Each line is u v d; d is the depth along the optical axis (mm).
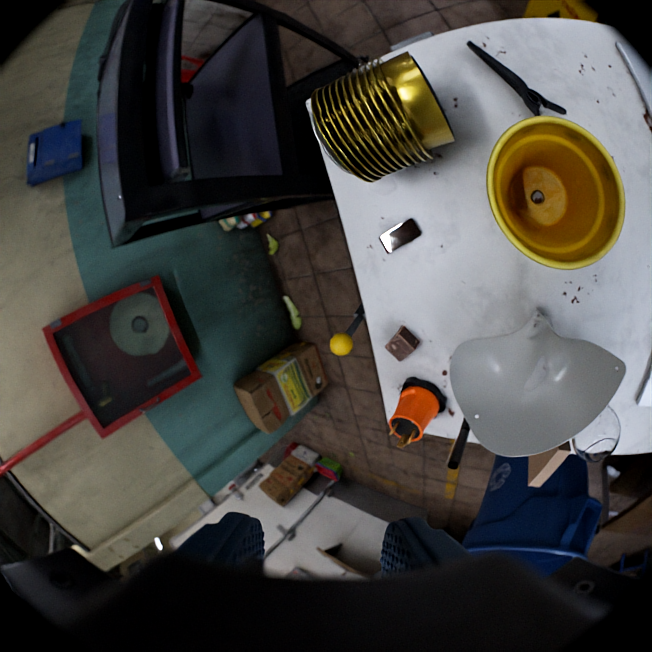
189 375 1141
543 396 162
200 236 1359
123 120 218
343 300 1471
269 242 1671
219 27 684
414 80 105
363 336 1489
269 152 529
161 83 241
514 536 429
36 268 619
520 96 110
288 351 1803
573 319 167
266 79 419
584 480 463
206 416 1388
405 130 140
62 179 643
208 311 1424
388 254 286
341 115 145
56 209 660
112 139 263
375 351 365
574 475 491
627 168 67
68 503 585
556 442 122
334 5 549
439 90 156
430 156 164
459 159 185
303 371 1706
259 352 1719
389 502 2094
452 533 1787
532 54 71
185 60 879
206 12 505
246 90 468
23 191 459
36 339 633
